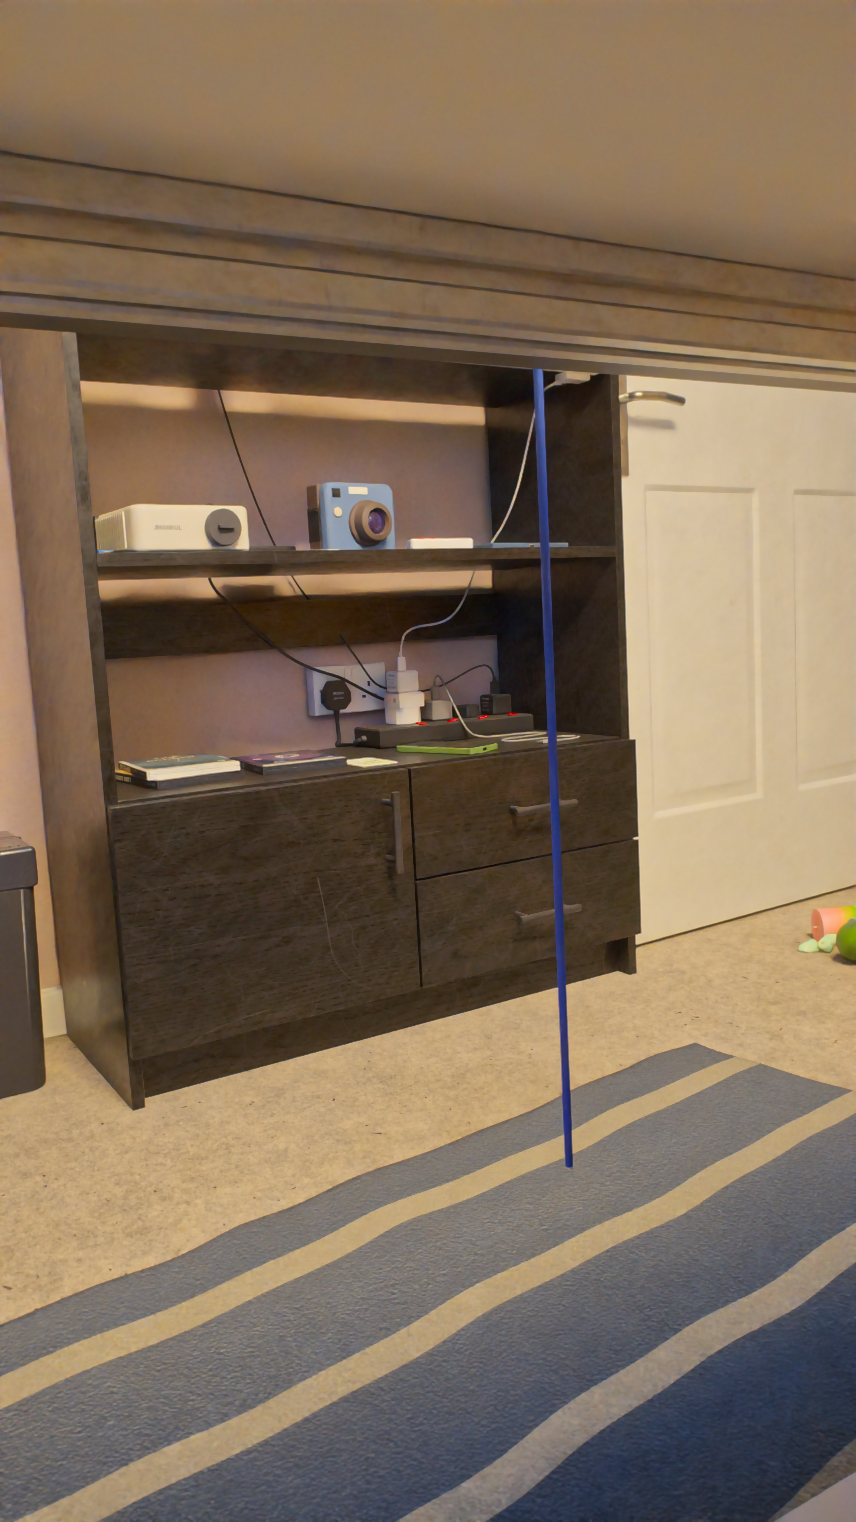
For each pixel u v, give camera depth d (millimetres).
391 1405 895
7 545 1713
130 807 1445
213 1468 837
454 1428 866
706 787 2172
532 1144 1318
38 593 1626
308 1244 1130
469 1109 1448
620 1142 1319
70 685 1527
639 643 2040
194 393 1846
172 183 315
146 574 1632
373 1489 809
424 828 1683
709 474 2106
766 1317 980
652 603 2060
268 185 326
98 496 1779
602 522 1877
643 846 2086
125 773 1648
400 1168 1273
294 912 1580
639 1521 768
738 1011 1747
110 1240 1179
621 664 1882
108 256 308
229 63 255
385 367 1713
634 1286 1036
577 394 1894
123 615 1777
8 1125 1476
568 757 1816
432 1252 1108
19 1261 1148
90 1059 1677
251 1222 1169
